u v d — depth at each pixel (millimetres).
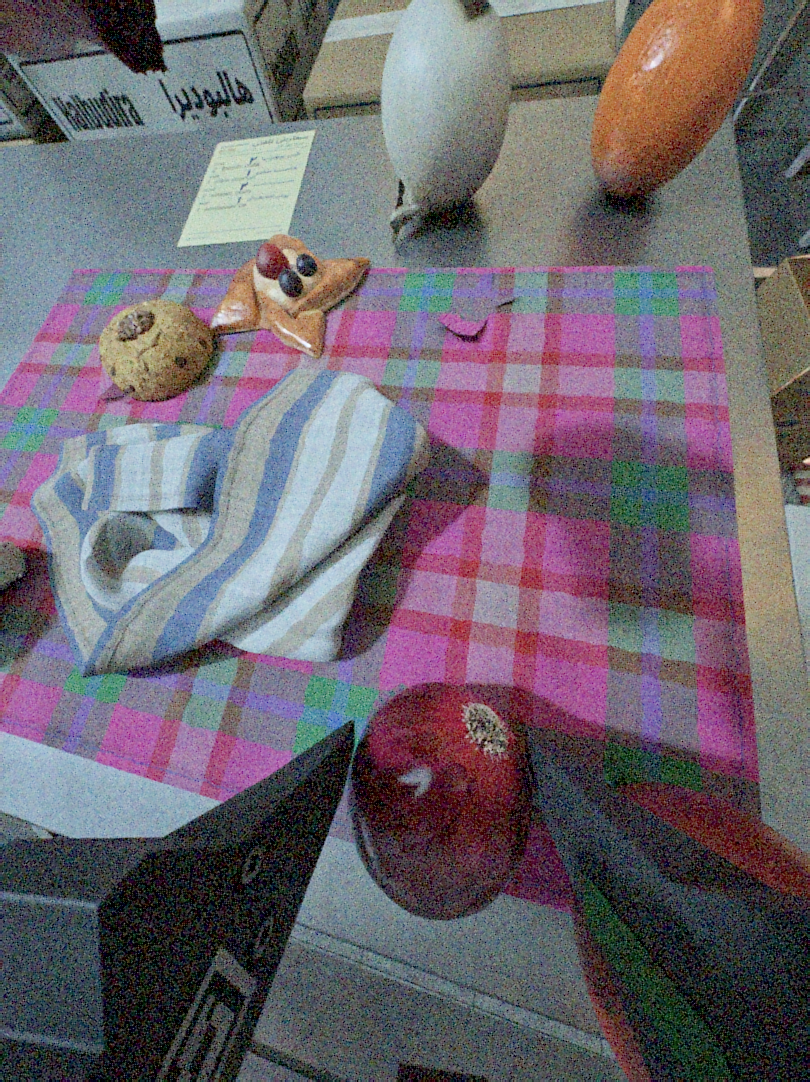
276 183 264
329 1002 120
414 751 85
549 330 189
